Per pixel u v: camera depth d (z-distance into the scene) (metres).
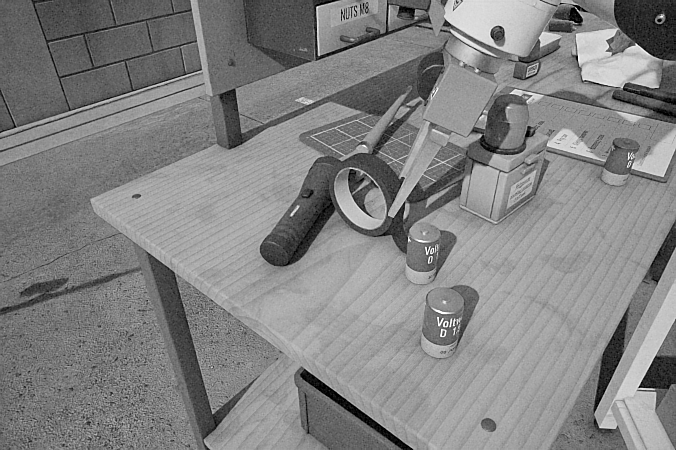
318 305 0.513
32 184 2.264
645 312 1.053
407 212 0.649
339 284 0.538
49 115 2.861
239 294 0.527
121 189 0.701
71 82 2.885
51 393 1.361
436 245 0.510
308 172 0.667
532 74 1.054
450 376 0.440
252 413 1.038
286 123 0.877
